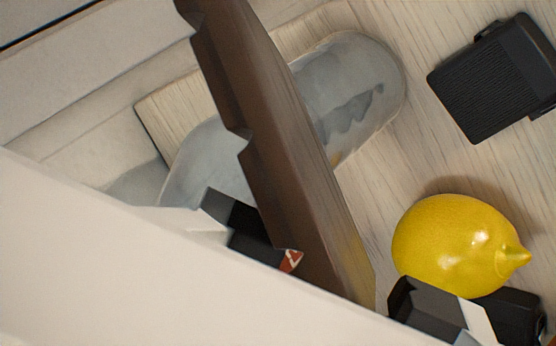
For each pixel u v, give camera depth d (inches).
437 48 20.05
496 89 18.98
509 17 18.69
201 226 4.88
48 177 3.61
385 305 24.70
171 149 26.60
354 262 6.89
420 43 20.24
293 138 5.73
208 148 25.70
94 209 3.52
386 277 24.19
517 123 19.78
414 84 20.85
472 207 20.08
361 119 22.19
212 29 4.87
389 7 20.24
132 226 3.53
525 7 18.37
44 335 2.54
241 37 4.88
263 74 5.43
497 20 18.66
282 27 22.28
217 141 25.36
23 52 24.18
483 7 18.92
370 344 3.46
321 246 4.76
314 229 4.77
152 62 27.82
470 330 5.25
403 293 5.64
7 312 2.56
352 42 21.27
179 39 28.10
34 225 3.16
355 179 23.20
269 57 7.11
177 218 4.82
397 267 20.95
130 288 3.05
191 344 2.87
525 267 21.46
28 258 2.92
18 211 3.21
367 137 22.35
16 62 23.91
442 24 19.69
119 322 2.80
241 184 25.63
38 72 24.23
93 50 25.67
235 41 4.85
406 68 20.76
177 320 2.98
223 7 4.87
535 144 19.76
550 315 21.69
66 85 24.74
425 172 21.85
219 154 25.56
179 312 3.04
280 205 4.80
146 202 26.37
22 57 24.09
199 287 3.29
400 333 3.69
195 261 3.49
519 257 19.70
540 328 21.46
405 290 5.63
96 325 2.72
